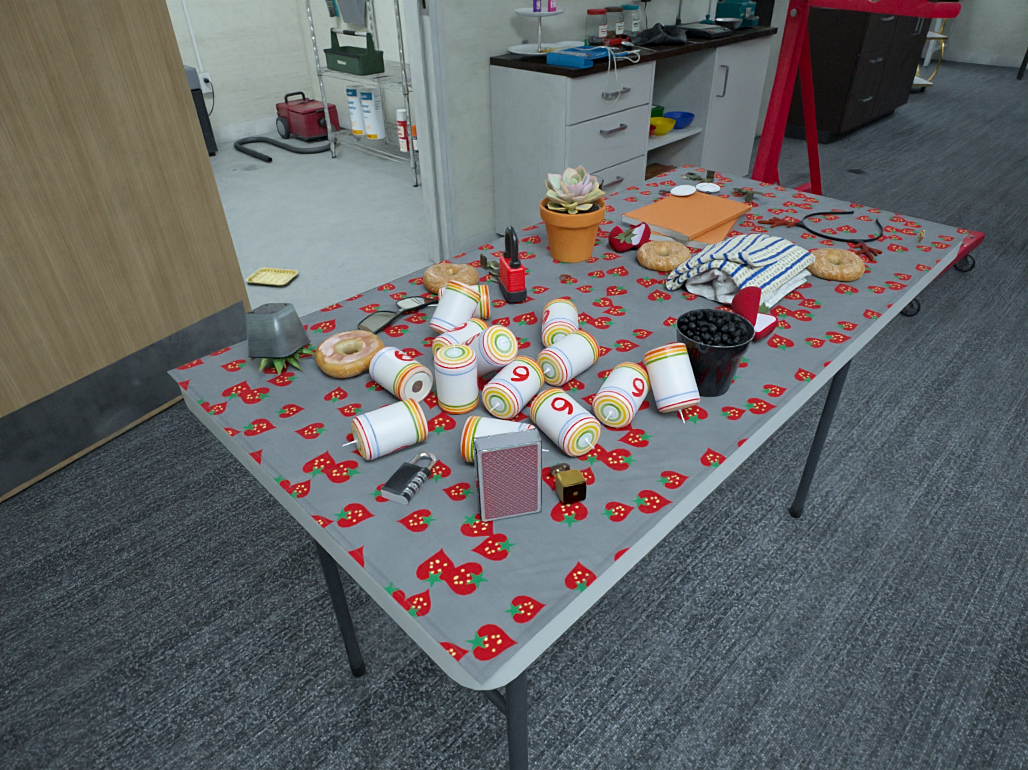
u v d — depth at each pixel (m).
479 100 2.572
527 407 0.771
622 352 0.866
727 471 0.716
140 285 1.815
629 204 1.328
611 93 2.419
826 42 4.041
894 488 1.674
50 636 1.362
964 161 3.949
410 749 1.161
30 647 1.341
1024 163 3.902
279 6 4.546
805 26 2.534
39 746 1.174
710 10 3.389
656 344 0.881
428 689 1.254
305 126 4.444
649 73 2.590
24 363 1.624
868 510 1.613
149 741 1.179
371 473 0.682
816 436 1.460
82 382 1.759
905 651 1.298
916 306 2.464
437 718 1.207
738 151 3.359
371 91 3.872
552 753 1.151
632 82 2.537
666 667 1.282
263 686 1.264
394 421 0.682
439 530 0.615
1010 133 4.462
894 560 1.484
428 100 2.447
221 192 3.719
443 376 0.731
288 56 4.727
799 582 1.441
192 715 1.218
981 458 1.760
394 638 1.346
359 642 1.340
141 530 1.604
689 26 2.913
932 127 4.619
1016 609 1.371
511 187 2.735
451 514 0.632
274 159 4.245
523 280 0.963
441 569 0.578
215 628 1.372
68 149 1.562
